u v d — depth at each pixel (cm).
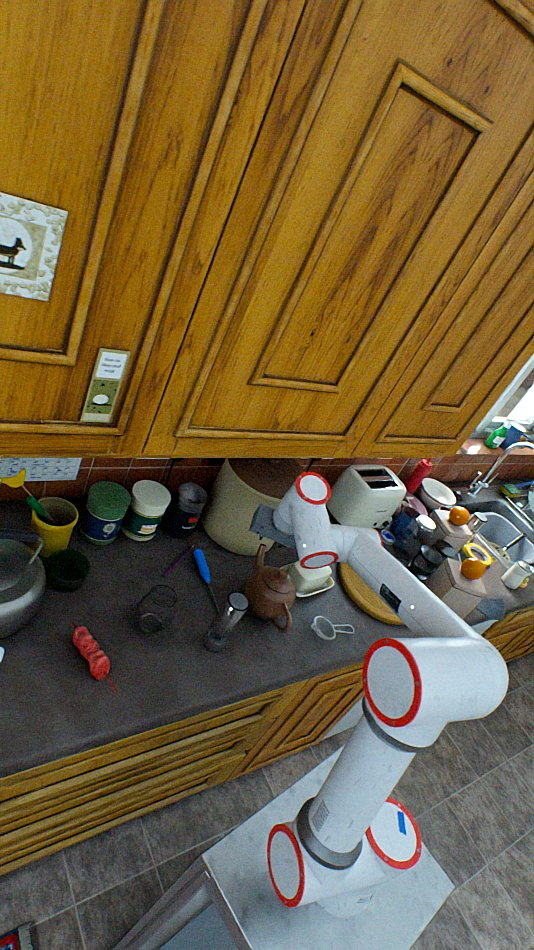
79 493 151.4
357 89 75.1
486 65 81.6
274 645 140.0
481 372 138.9
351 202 87.0
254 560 151.7
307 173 80.2
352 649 149.9
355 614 161.1
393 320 110.5
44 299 74.6
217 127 69.3
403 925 106.9
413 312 111.7
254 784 205.6
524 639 271.0
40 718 103.9
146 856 174.2
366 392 122.7
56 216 68.2
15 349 77.5
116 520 138.2
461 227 101.7
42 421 88.1
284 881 91.5
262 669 132.9
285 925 99.0
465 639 82.3
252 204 79.4
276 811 113.9
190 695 120.0
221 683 125.4
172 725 126.4
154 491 145.8
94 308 79.3
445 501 231.4
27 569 115.8
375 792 81.6
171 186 72.5
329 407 120.3
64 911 156.0
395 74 75.5
